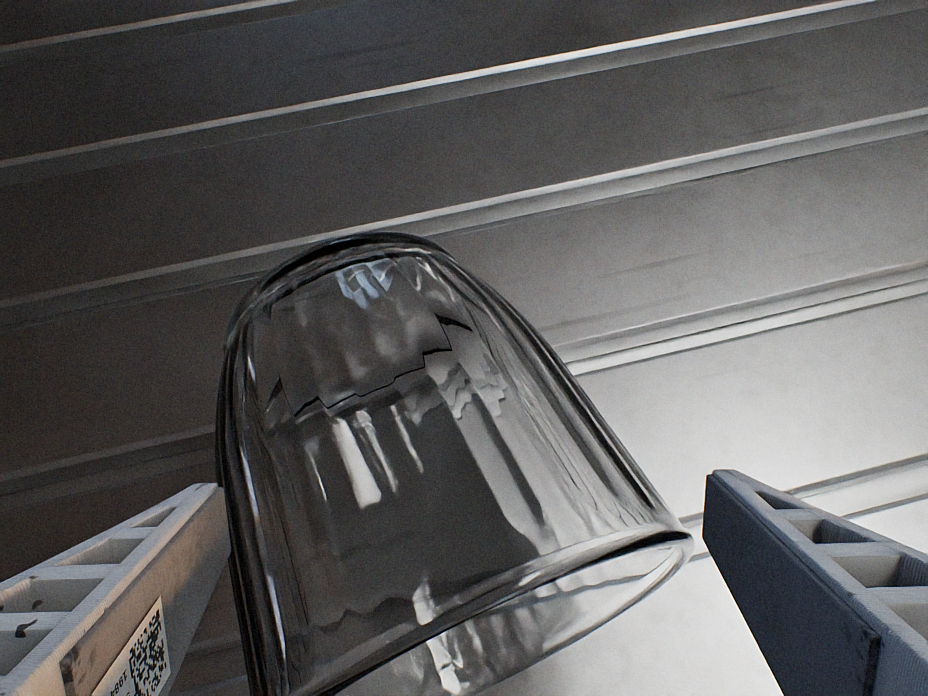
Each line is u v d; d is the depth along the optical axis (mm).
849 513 197
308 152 238
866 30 261
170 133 244
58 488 202
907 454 192
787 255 219
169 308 213
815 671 86
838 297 224
